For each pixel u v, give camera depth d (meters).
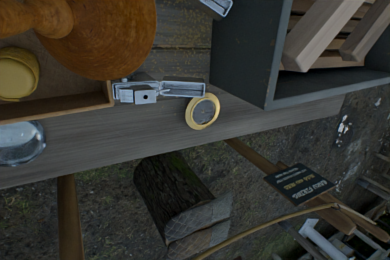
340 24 0.182
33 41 0.162
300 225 3.089
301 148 2.207
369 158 3.353
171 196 1.055
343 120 2.406
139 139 0.245
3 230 1.089
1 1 0.055
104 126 0.219
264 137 1.829
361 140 2.897
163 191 1.095
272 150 1.967
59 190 0.862
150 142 0.253
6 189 1.018
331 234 4.071
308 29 0.178
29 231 1.158
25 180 0.203
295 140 2.088
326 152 2.528
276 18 0.161
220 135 0.305
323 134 2.313
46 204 1.142
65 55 0.099
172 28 0.212
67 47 0.094
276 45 0.167
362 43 0.218
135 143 0.244
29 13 0.063
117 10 0.087
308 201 0.941
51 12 0.070
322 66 0.269
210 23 0.228
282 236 2.928
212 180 1.727
